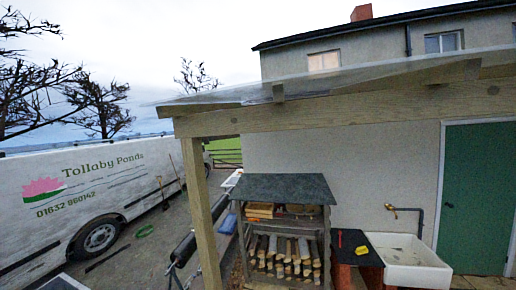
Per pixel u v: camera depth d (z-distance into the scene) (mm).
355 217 1605
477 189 1244
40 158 1609
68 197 1831
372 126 1468
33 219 1500
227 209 3260
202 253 803
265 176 1780
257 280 1571
